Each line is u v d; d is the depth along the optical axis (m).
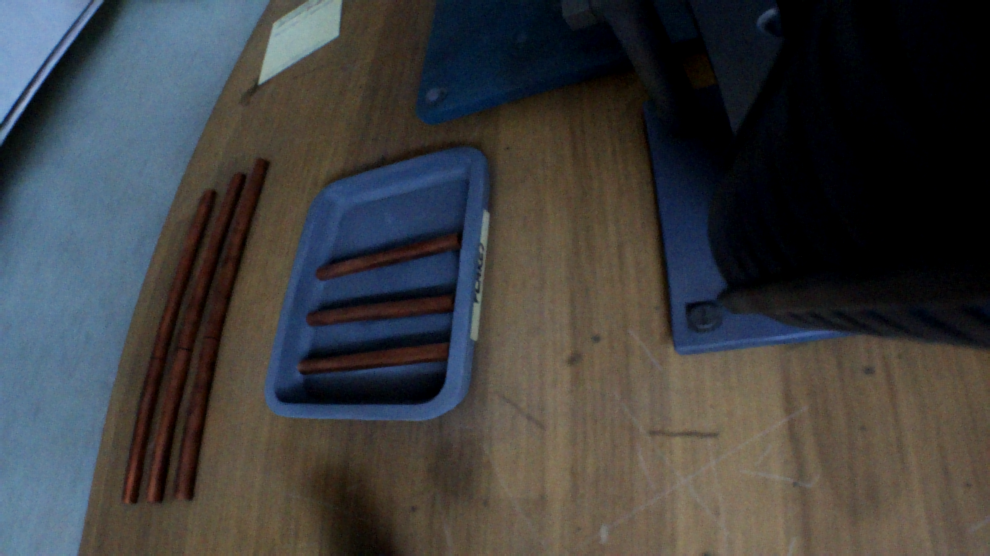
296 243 0.375
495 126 0.329
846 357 0.187
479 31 0.364
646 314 0.234
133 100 0.491
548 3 0.343
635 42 0.195
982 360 0.162
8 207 0.378
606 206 0.267
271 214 0.407
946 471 0.154
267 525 0.282
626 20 0.184
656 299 0.235
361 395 0.284
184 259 0.428
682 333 0.213
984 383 0.159
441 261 0.297
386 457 0.265
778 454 0.185
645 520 0.197
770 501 0.179
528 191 0.294
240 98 0.544
